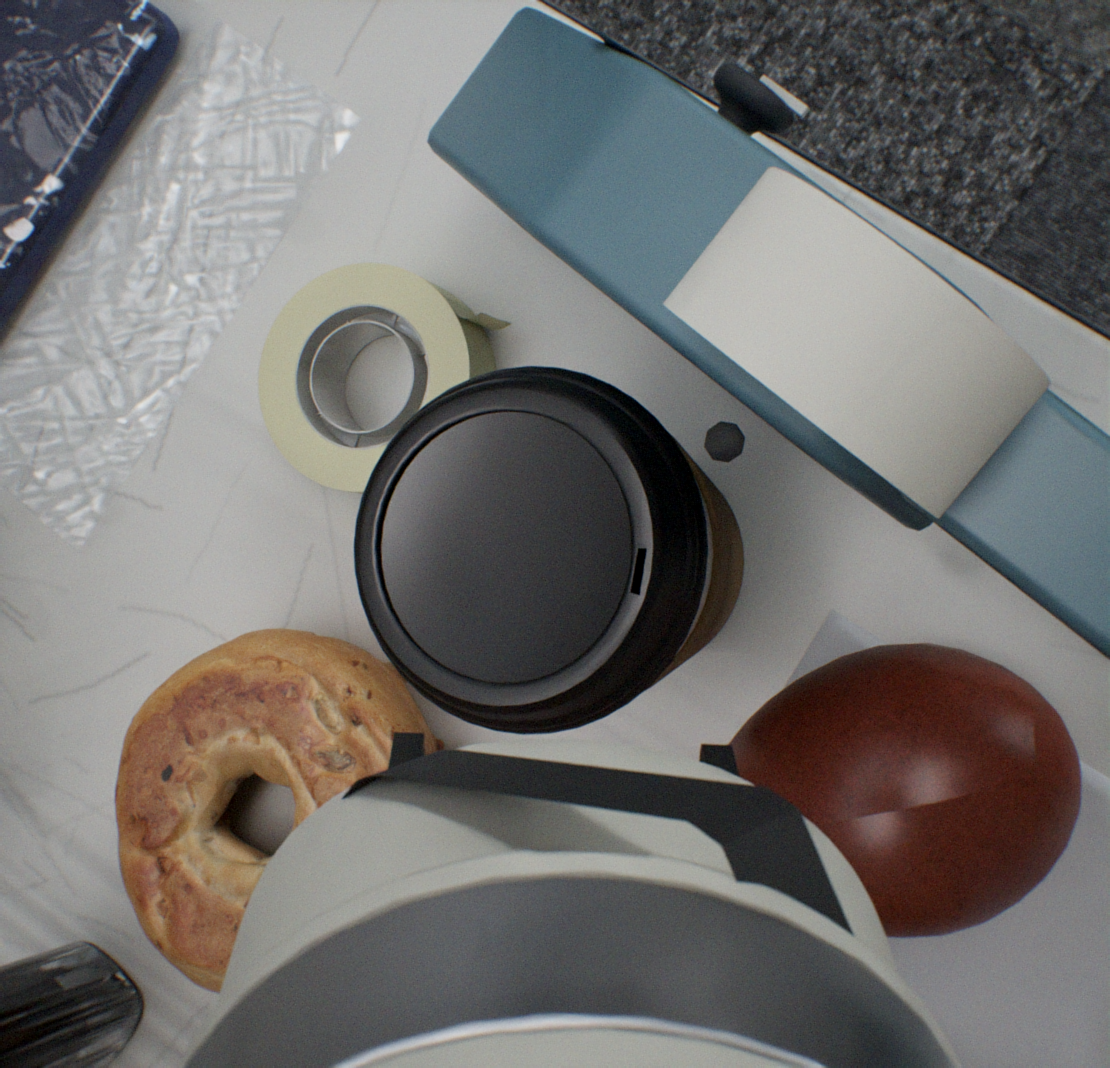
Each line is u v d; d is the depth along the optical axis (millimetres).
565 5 1359
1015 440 265
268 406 400
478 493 290
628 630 277
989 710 313
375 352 412
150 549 430
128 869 398
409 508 294
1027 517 265
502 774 172
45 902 435
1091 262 1222
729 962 129
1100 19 1228
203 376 427
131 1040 425
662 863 140
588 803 155
